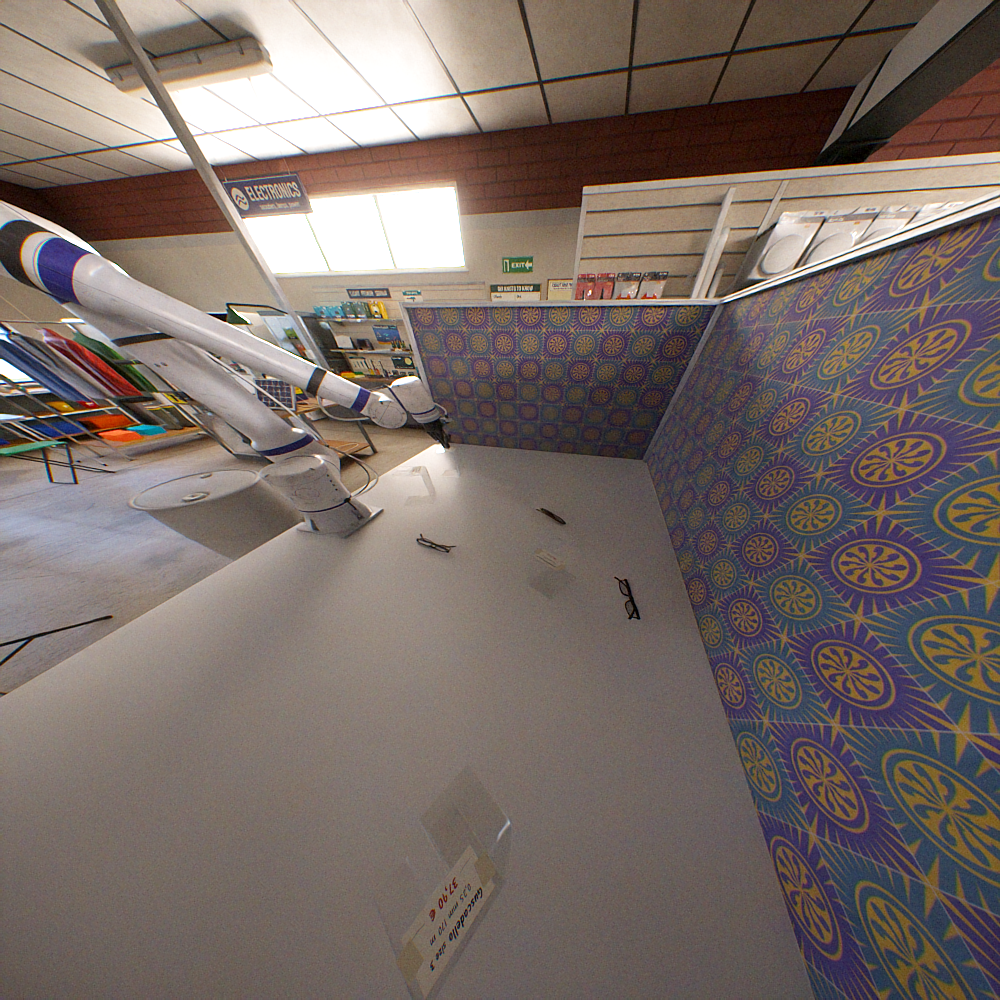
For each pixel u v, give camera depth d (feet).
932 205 3.342
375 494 3.505
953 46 3.834
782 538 1.369
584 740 1.367
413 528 2.884
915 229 1.031
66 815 1.131
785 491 1.421
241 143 7.399
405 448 11.069
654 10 4.302
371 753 1.313
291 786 1.213
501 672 1.642
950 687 0.712
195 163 4.884
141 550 5.602
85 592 4.670
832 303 1.404
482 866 0.764
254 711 1.454
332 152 7.673
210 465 9.346
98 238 10.795
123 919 0.931
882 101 4.735
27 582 4.841
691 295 4.521
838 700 0.958
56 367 8.295
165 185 9.030
